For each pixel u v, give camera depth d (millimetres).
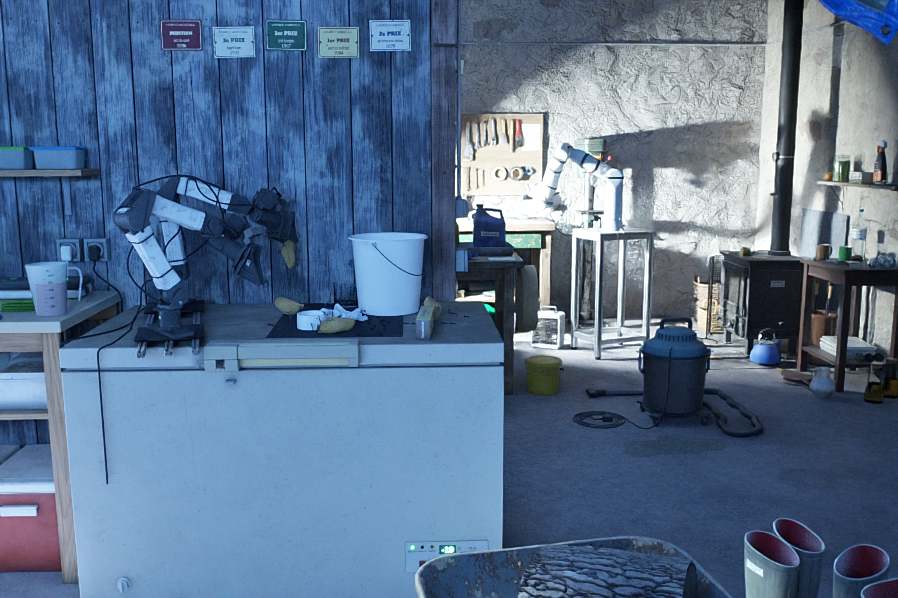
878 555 2171
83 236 3201
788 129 5859
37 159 3027
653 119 7055
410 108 3182
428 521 2613
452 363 2544
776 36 6810
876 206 5372
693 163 7142
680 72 7015
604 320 7244
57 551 2895
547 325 6222
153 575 2599
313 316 2687
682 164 7140
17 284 3016
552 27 6901
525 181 7057
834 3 1476
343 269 3269
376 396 2539
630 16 6917
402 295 2921
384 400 2542
